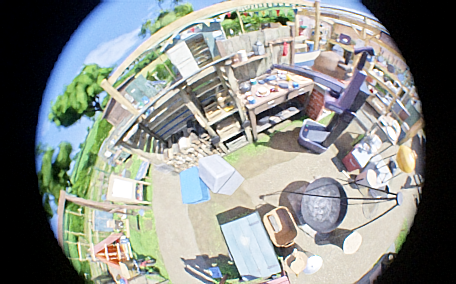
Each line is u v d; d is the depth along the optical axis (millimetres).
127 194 1626
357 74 360
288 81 1273
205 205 1724
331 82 692
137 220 1983
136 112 1291
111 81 765
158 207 1982
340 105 689
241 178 1570
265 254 819
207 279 1038
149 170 2637
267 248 849
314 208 1049
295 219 1206
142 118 1425
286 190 1446
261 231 964
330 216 884
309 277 655
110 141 2853
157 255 1413
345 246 515
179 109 1464
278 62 1290
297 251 734
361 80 363
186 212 1755
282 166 1630
